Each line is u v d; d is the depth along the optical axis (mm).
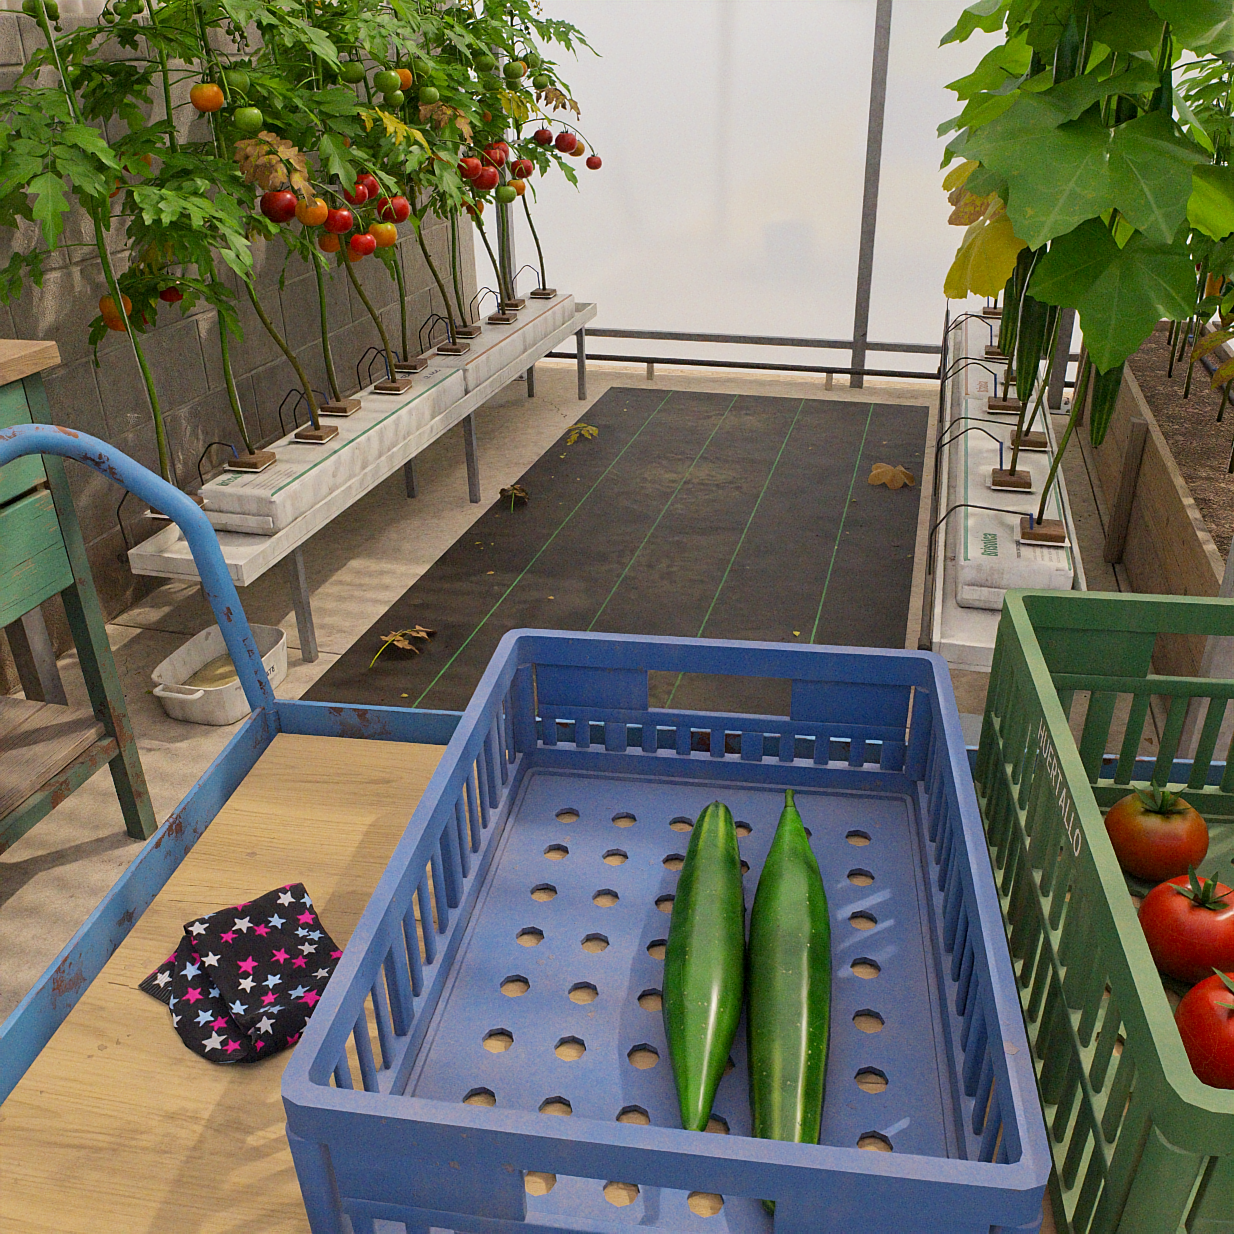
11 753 1719
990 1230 417
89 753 1760
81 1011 632
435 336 4199
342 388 3576
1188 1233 395
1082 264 1660
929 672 735
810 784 796
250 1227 513
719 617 2589
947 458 2552
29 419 1538
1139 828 682
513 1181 437
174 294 2187
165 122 1968
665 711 791
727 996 580
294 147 2052
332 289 3446
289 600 2717
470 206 3376
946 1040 588
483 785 719
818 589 2709
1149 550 2481
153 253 2115
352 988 492
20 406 1519
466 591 2736
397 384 2876
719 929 617
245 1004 627
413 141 2446
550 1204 516
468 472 3218
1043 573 1889
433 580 2795
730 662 759
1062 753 549
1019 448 2392
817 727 776
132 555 2169
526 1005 625
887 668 743
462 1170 438
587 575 2804
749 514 3138
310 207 2121
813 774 791
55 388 2385
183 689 2178
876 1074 585
